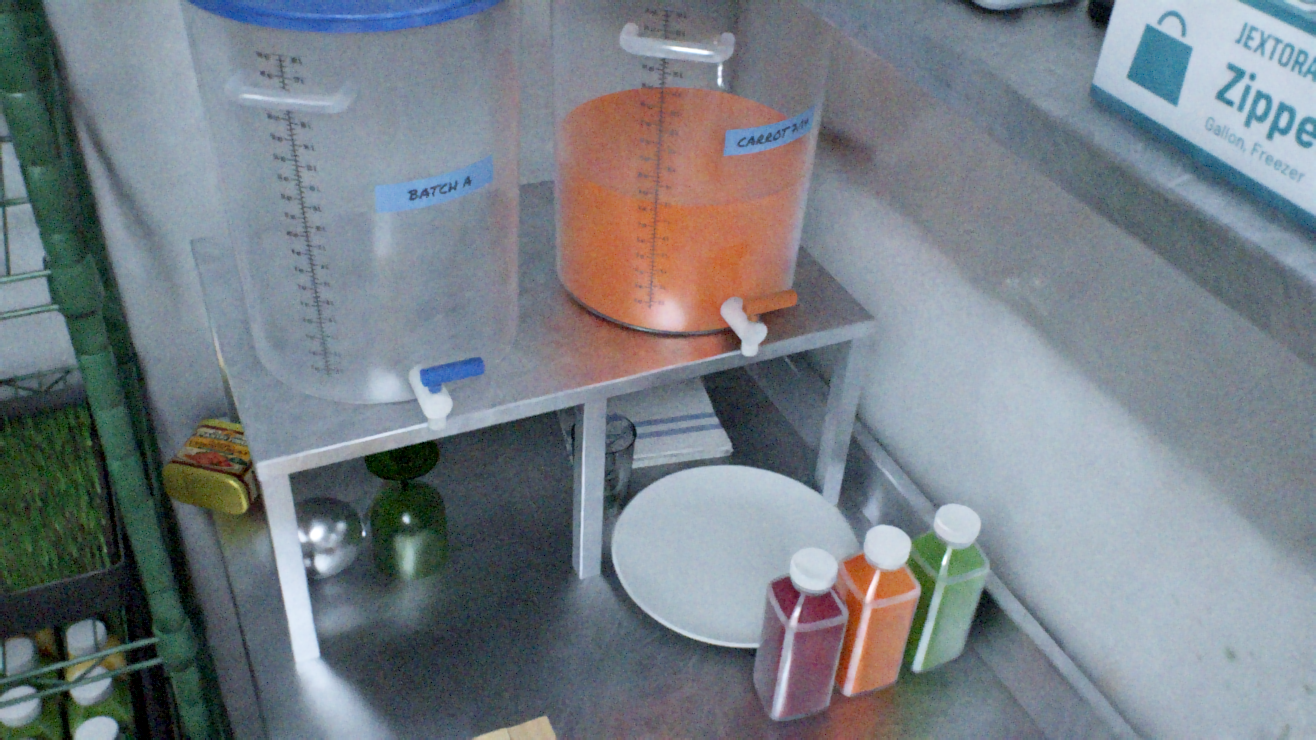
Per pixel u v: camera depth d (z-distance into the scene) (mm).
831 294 1272
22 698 1034
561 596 1264
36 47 1123
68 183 920
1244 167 577
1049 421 1103
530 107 1419
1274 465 883
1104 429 1039
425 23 878
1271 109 556
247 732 1831
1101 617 1095
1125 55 628
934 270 1214
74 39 1167
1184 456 961
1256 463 898
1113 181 609
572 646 1212
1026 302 1096
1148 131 626
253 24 862
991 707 1183
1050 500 1126
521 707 1151
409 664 1183
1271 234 549
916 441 1312
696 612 1245
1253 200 574
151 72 1215
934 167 1178
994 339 1150
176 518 1545
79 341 867
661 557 1305
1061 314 1057
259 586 1250
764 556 1315
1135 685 1073
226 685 1755
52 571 1039
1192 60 590
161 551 1007
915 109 1186
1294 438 862
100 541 1091
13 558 1069
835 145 1333
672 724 1145
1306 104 540
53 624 1049
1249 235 547
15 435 1174
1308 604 882
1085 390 1050
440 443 1443
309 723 1123
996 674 1216
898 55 750
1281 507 885
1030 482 1147
